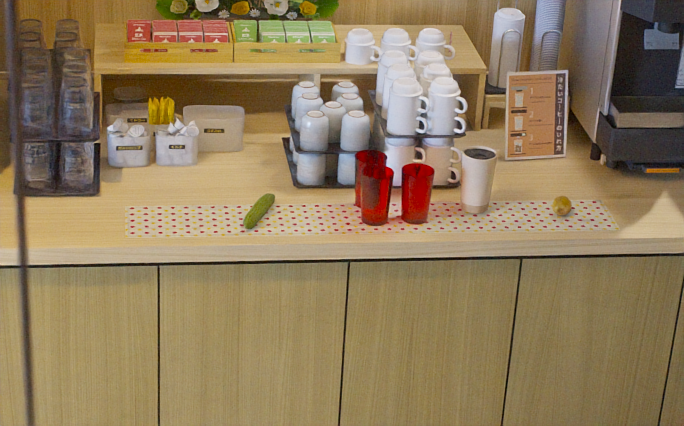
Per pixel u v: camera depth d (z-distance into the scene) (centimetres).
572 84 426.0
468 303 378.5
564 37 433.1
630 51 397.0
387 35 414.6
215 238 361.1
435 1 449.3
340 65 413.1
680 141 396.3
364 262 369.2
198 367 376.2
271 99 438.4
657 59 399.1
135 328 368.8
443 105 382.1
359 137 383.9
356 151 383.7
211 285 366.3
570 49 427.4
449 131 385.8
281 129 419.9
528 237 370.2
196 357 374.9
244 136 414.4
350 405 387.5
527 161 409.8
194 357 374.8
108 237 358.7
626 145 394.7
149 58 406.7
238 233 363.8
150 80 446.3
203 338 372.7
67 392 374.4
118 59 408.3
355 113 385.6
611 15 391.4
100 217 367.5
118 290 363.5
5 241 354.2
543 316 383.3
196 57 408.4
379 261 369.6
